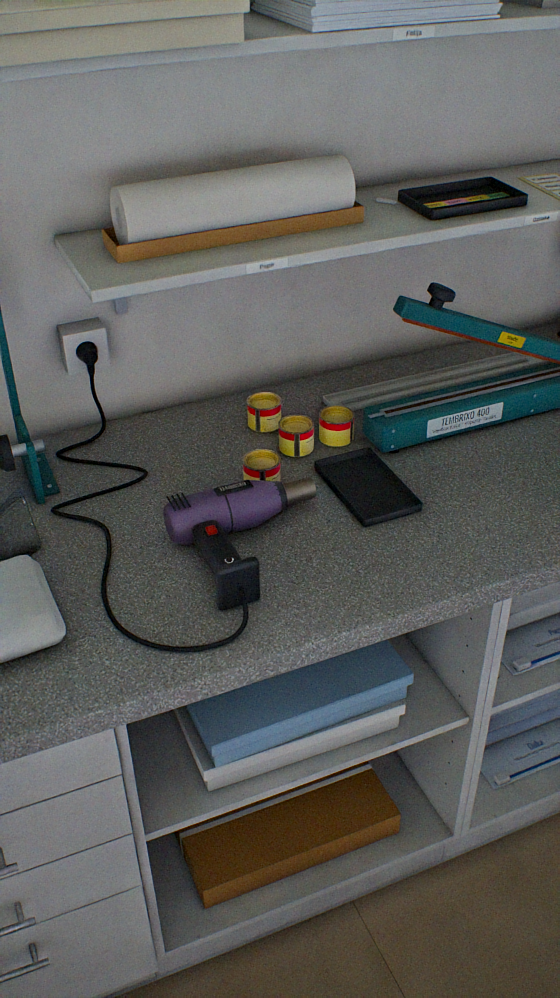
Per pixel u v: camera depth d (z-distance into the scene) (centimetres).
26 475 163.8
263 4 143.6
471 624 159.5
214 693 126.6
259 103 157.8
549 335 205.1
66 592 138.6
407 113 169.6
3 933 136.6
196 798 155.1
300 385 188.3
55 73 118.5
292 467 164.5
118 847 143.2
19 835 132.7
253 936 187.3
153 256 146.6
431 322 157.7
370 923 190.7
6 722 118.5
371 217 160.2
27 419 172.7
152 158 155.7
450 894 195.6
